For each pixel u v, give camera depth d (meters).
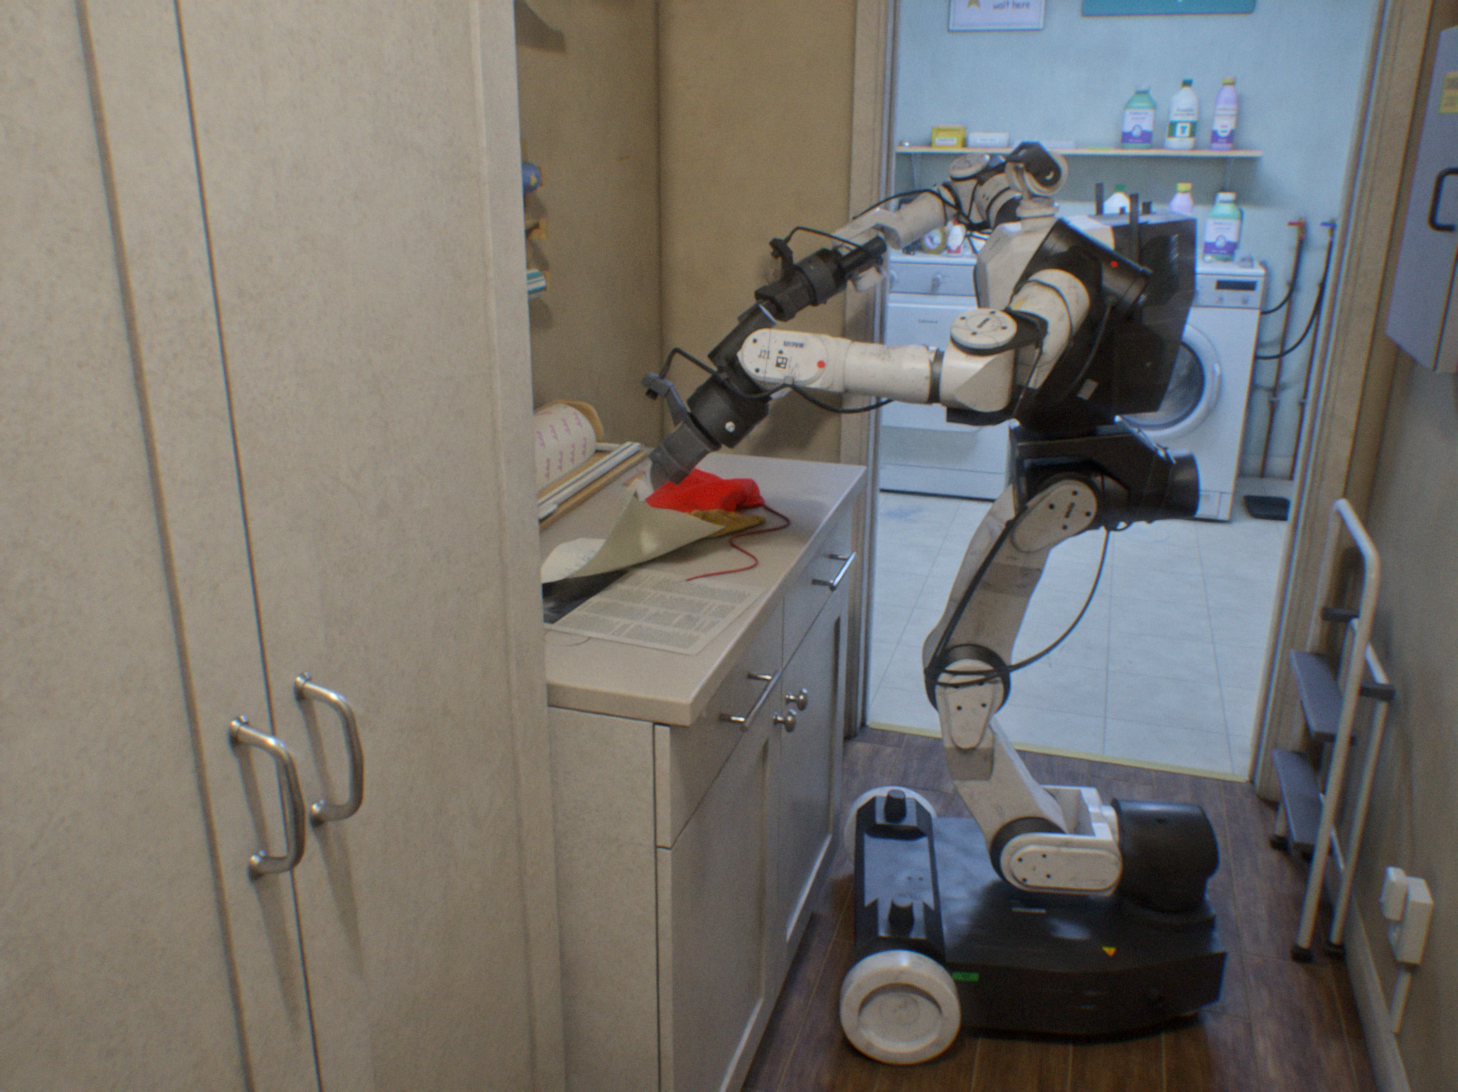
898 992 2.040
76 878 0.743
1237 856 2.662
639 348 2.841
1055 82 5.218
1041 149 1.779
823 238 2.789
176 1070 0.848
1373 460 2.593
